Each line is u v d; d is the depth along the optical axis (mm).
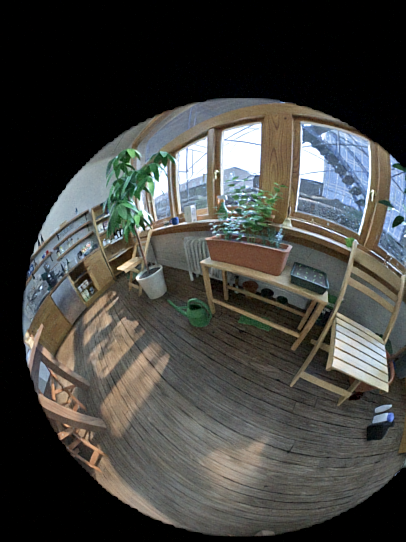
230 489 217
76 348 618
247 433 507
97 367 597
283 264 587
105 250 1377
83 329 847
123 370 666
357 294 768
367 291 444
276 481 254
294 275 541
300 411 581
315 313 585
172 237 1381
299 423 527
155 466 239
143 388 616
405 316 479
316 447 388
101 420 285
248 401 645
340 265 727
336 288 865
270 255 553
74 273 786
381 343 399
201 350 871
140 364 735
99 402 394
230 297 1277
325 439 412
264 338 956
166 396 616
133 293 1369
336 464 238
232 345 910
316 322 1034
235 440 475
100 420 275
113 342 821
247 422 555
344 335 442
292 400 637
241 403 636
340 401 553
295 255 891
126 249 1788
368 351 375
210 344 909
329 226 614
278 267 581
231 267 685
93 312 1098
